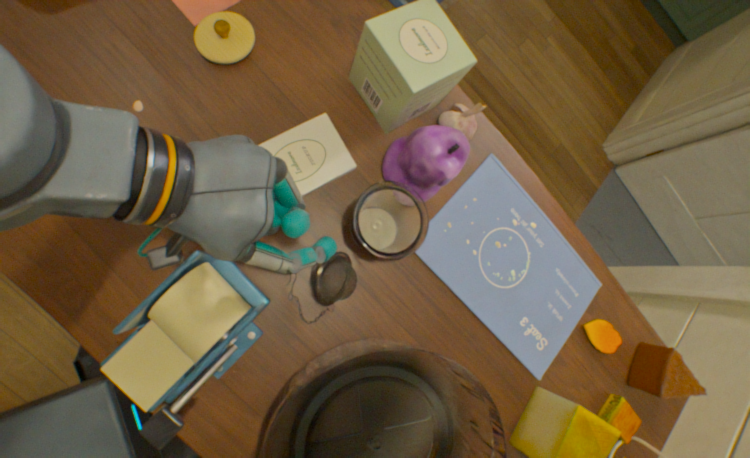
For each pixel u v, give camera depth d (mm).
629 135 1617
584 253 549
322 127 447
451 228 488
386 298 458
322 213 449
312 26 473
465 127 472
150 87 410
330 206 453
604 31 1904
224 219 213
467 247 492
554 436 418
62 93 383
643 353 542
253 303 398
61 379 1076
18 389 1046
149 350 329
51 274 362
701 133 1343
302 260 301
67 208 164
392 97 407
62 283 363
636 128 1594
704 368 601
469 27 1645
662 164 1530
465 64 382
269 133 442
